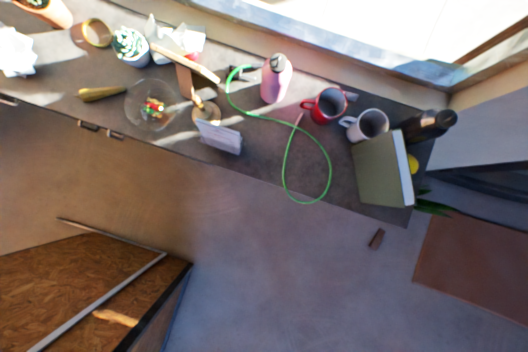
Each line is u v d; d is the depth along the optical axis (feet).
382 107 2.736
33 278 3.087
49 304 2.733
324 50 2.683
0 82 2.691
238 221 5.130
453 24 5.293
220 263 5.101
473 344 5.124
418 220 5.178
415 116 2.341
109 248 4.489
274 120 2.698
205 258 5.100
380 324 5.108
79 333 2.458
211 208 5.130
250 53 2.734
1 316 2.532
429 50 5.276
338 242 5.144
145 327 2.791
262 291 5.096
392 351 5.097
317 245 5.137
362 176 2.558
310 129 2.719
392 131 1.942
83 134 5.139
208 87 2.718
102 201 5.106
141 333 2.708
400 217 2.705
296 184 2.700
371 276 5.133
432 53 5.275
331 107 2.712
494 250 5.160
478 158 3.561
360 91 2.738
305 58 2.740
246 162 2.700
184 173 5.143
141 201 5.116
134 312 2.963
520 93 2.179
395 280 5.137
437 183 5.204
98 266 3.743
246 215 5.135
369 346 5.093
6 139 5.118
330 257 5.133
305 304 5.100
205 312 5.070
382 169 2.157
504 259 5.158
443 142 3.374
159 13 2.733
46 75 2.699
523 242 5.171
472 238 5.162
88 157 5.127
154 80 2.712
